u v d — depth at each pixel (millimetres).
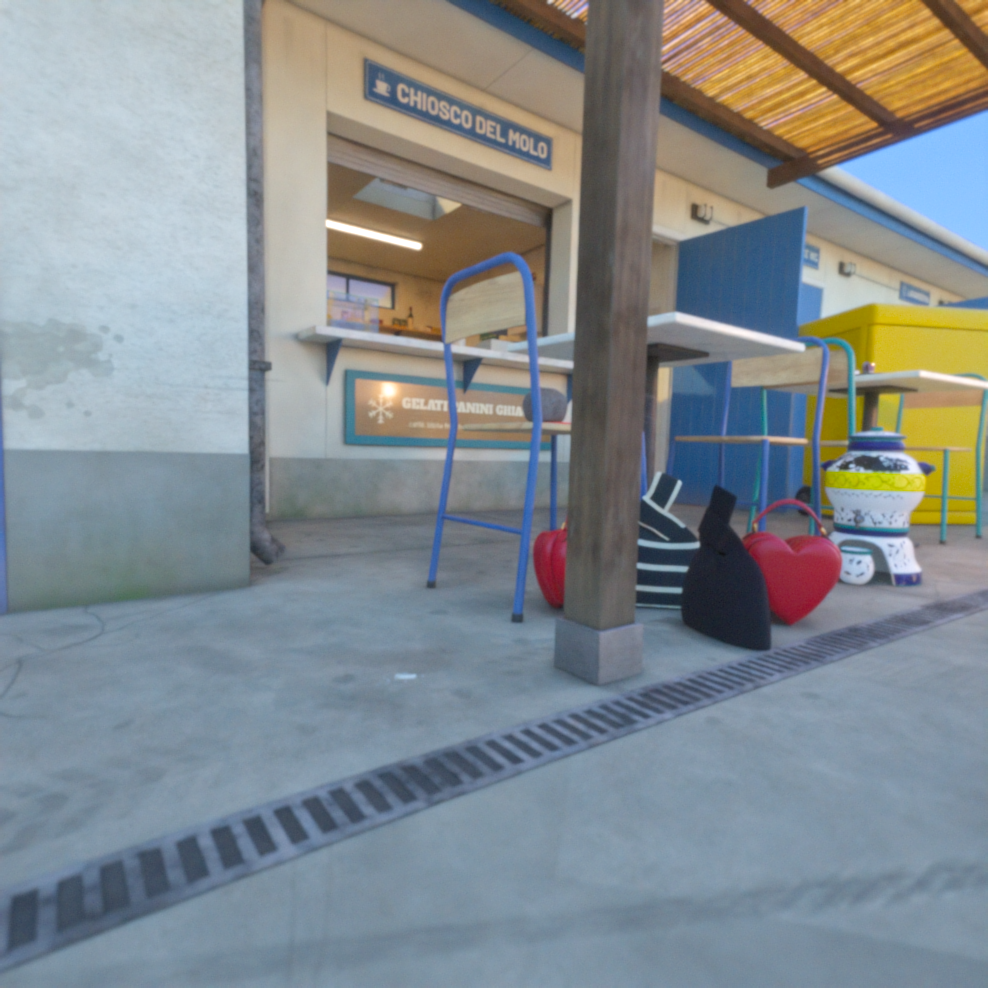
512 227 5803
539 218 4286
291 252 3067
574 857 588
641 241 1011
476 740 808
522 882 553
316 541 2463
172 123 1478
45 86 1340
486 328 1457
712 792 708
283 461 3104
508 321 1402
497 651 1174
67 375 1393
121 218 1431
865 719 922
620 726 866
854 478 1935
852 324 3740
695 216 4799
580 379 1045
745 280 4359
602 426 1005
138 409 1476
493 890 542
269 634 1246
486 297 1454
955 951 498
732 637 1245
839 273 6161
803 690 1026
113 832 613
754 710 938
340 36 3138
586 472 1037
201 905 520
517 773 731
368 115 3249
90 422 1423
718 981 458
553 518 1921
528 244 6264
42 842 598
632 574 1058
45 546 1390
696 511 4224
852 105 3592
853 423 2276
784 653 1205
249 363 1730
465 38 3193
